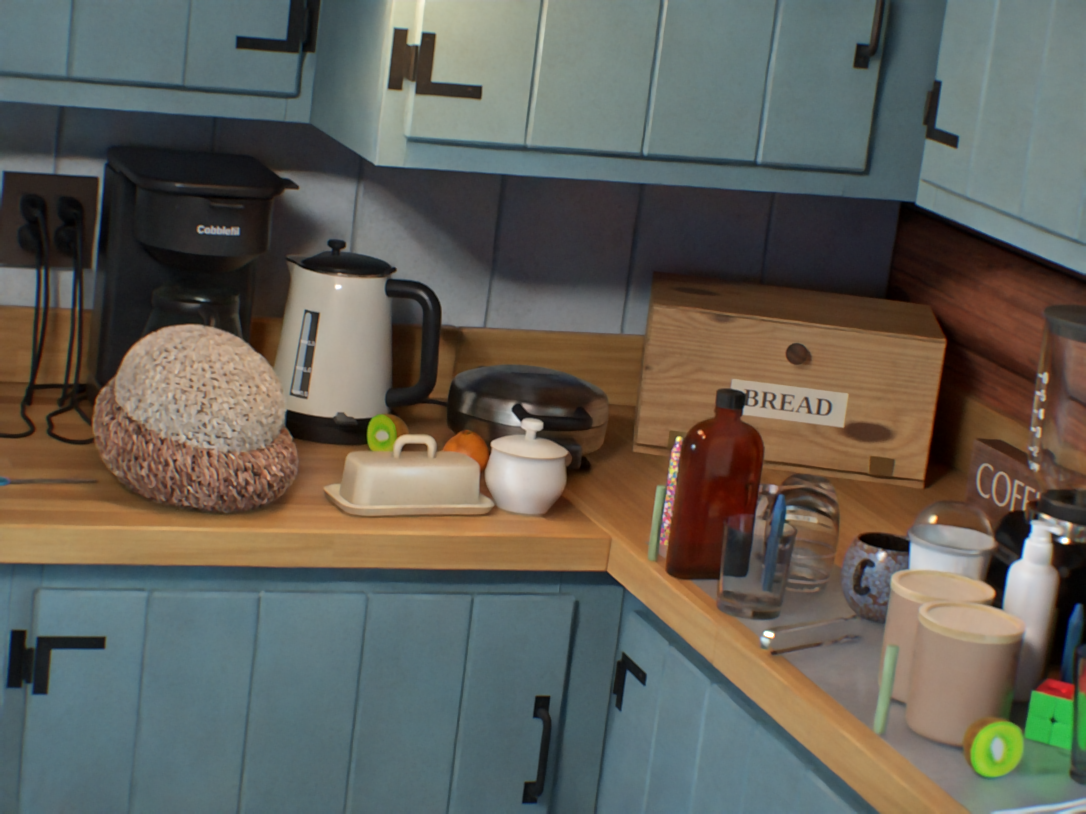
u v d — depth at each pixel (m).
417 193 3.647
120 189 3.337
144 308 3.384
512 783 3.217
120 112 3.488
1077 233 2.820
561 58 3.006
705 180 3.123
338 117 3.137
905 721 2.628
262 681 3.079
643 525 3.209
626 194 3.746
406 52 2.958
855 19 3.110
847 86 3.128
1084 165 2.807
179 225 3.218
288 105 3.238
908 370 3.495
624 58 3.030
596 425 3.421
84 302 3.537
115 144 3.497
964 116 3.048
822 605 2.973
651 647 3.090
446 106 2.977
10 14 3.083
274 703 3.091
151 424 3.030
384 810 3.171
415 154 3.002
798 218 3.841
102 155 3.495
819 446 3.523
